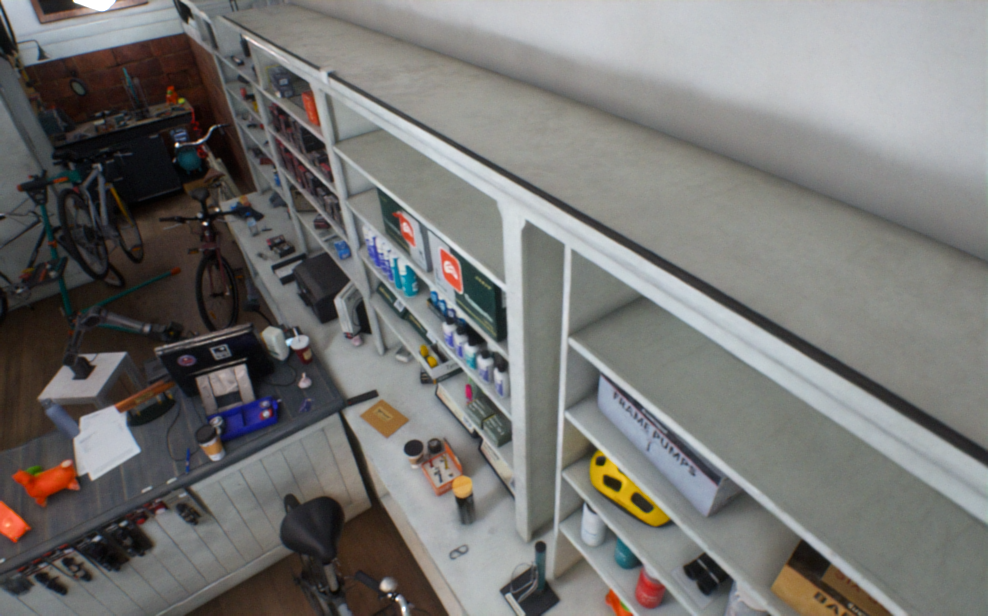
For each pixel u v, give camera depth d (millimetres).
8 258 4527
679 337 1150
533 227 1211
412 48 1761
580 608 1796
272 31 2145
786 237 763
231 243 5423
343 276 3078
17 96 4820
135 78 5607
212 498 2367
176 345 2319
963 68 640
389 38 1903
